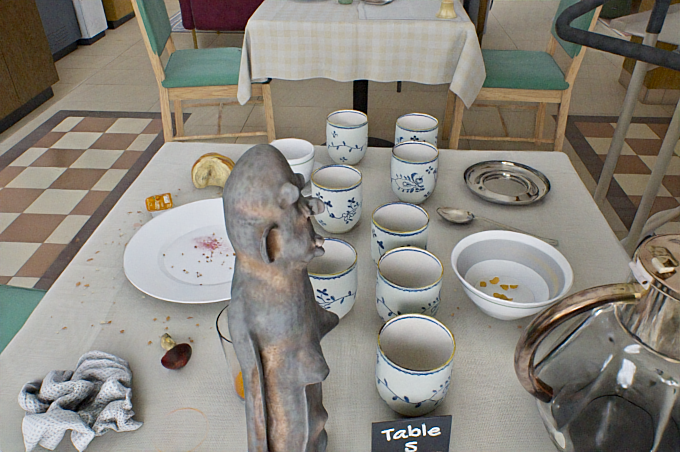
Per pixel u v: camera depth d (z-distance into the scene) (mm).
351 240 810
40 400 542
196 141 2823
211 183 947
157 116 3098
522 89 2241
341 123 1017
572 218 859
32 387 555
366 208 884
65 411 507
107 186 2431
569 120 3048
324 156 1039
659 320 399
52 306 689
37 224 2177
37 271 1928
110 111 3161
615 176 2507
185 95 2277
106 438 532
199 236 805
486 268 713
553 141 2357
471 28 1885
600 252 785
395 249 645
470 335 647
